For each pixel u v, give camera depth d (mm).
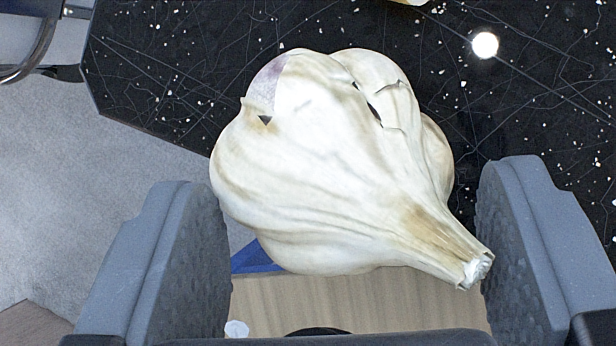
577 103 209
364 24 227
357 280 408
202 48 248
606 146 209
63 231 1532
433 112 226
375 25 226
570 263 81
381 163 114
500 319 106
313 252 122
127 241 98
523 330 87
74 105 1448
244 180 119
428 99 225
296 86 117
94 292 89
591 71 206
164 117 260
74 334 81
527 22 209
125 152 1427
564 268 80
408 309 401
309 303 421
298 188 115
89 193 1482
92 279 1532
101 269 94
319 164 115
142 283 90
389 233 109
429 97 225
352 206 113
